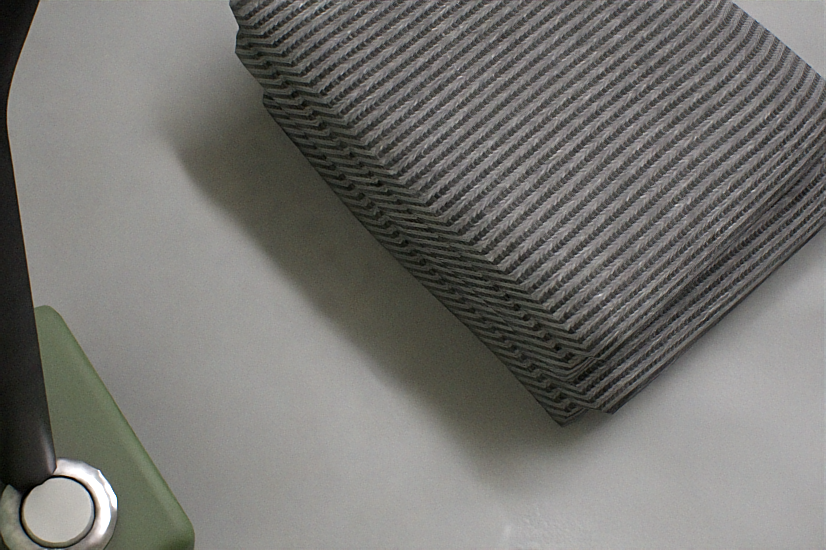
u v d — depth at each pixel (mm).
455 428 455
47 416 373
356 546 442
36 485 399
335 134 447
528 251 430
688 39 454
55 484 399
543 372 451
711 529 453
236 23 489
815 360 472
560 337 430
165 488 407
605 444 458
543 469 454
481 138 440
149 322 457
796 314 476
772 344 472
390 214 450
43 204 465
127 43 484
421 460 451
